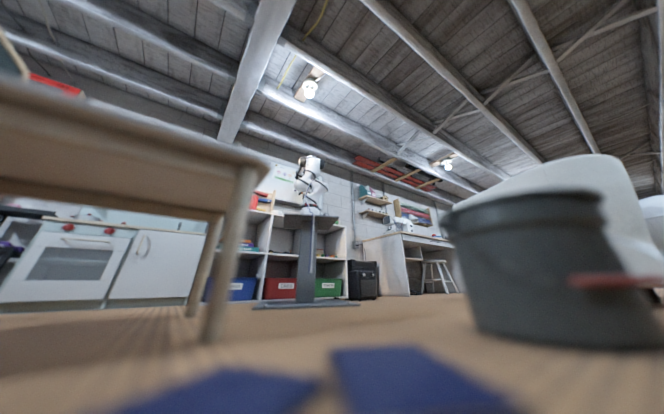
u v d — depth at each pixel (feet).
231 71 4.991
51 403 0.625
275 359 0.982
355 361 0.831
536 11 4.389
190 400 0.569
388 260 7.477
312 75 5.276
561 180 3.257
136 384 0.742
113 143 1.441
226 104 6.295
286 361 0.953
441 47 5.026
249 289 4.797
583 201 1.301
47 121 1.296
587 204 1.296
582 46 5.041
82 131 1.372
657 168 9.798
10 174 2.024
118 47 4.937
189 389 0.631
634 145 8.698
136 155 1.490
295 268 6.442
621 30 4.731
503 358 0.955
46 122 1.292
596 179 3.163
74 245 3.613
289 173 8.115
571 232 1.241
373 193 9.780
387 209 10.819
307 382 0.667
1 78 1.135
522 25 4.257
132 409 0.530
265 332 1.576
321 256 6.432
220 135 6.809
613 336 1.010
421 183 10.357
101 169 1.960
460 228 1.597
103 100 5.627
